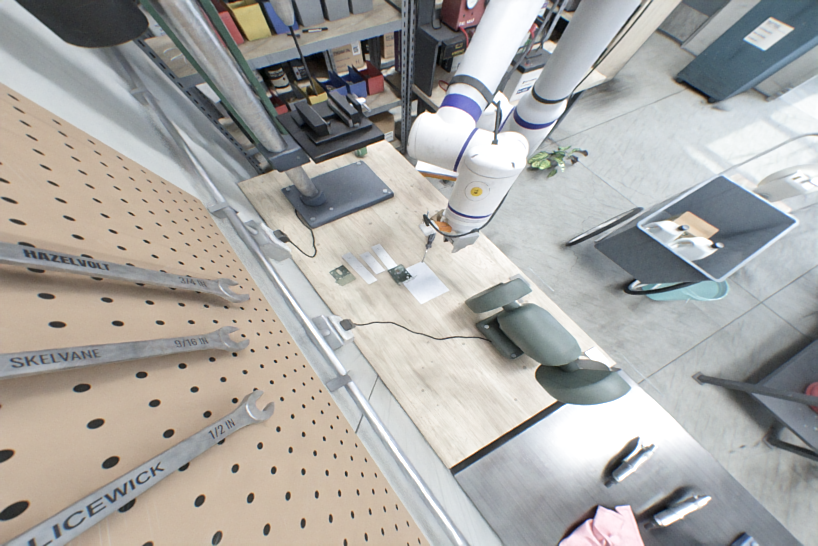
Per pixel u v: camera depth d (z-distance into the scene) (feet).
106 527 0.285
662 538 1.859
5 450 0.264
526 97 2.241
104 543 0.276
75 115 0.957
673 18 8.391
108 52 2.057
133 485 0.284
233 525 0.394
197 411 0.475
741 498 1.954
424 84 4.507
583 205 6.309
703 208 4.627
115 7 0.879
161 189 0.994
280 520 0.464
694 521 1.898
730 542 1.861
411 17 3.711
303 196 2.480
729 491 1.967
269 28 3.520
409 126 5.851
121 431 0.357
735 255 3.889
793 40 6.021
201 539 0.349
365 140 1.827
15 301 0.357
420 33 3.834
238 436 0.512
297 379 0.866
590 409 2.136
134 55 3.016
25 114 0.638
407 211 2.752
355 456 0.838
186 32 1.048
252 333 0.827
